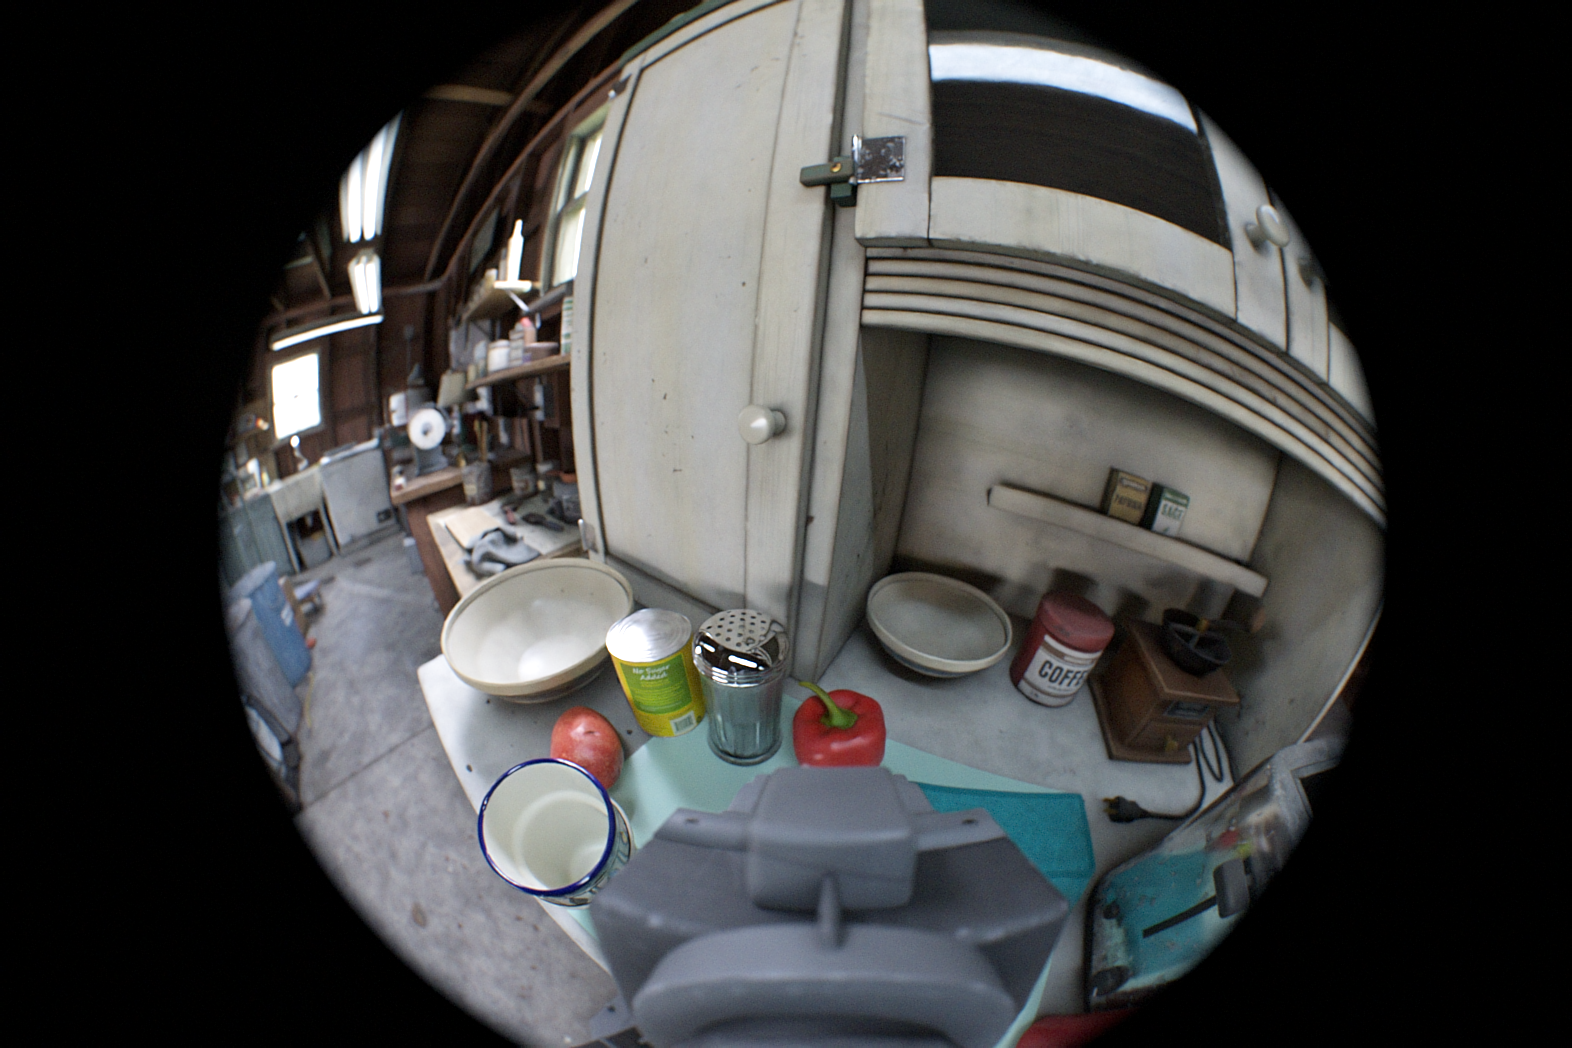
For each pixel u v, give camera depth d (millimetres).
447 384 1060
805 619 343
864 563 417
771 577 321
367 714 639
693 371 296
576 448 424
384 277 1267
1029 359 390
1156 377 139
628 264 290
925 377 472
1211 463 281
